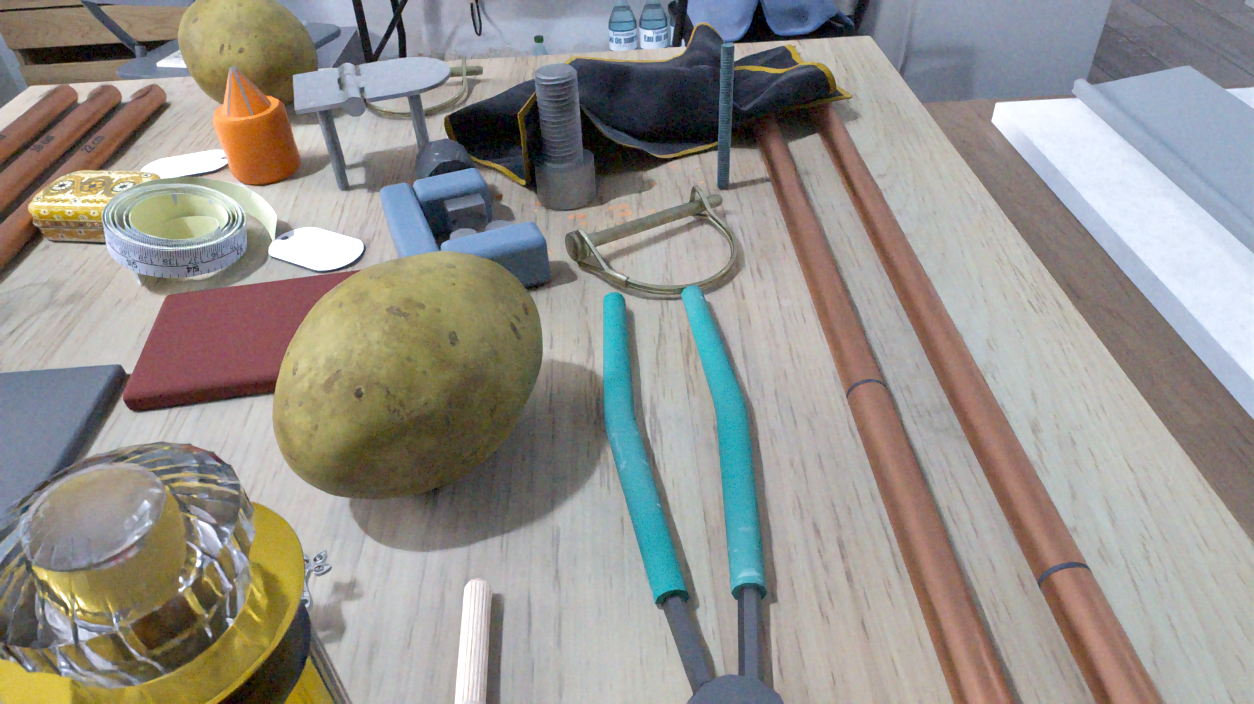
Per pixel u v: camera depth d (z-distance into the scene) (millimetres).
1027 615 234
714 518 266
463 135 470
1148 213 513
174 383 318
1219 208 498
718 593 244
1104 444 281
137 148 506
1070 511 260
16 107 568
